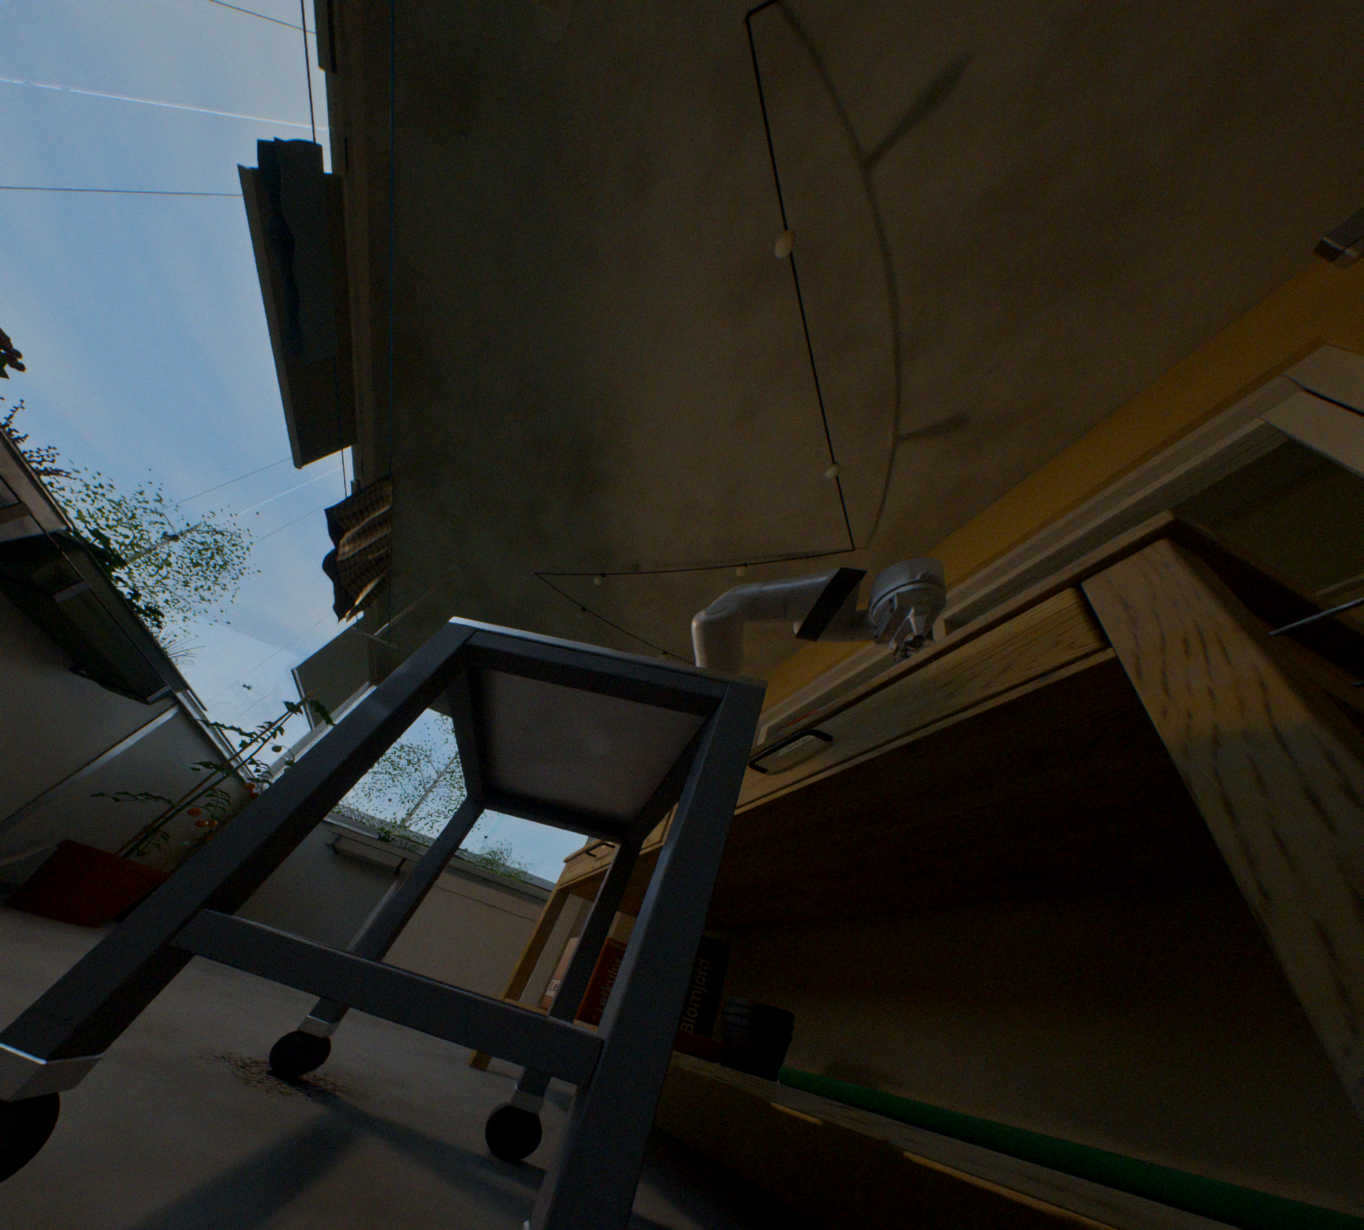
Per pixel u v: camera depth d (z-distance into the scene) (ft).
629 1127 0.693
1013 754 1.295
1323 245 2.363
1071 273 3.150
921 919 2.571
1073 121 2.697
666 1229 1.482
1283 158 2.620
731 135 3.055
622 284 3.804
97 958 0.809
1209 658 0.823
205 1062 1.648
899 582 1.829
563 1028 0.776
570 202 3.500
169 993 2.562
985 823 1.601
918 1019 2.281
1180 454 3.022
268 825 0.989
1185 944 1.654
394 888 8.127
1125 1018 1.675
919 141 2.886
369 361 4.787
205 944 0.837
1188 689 0.823
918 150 2.914
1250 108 2.529
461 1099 2.303
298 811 1.026
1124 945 1.791
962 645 1.403
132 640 3.514
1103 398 3.605
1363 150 2.541
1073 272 3.144
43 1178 0.805
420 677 1.306
